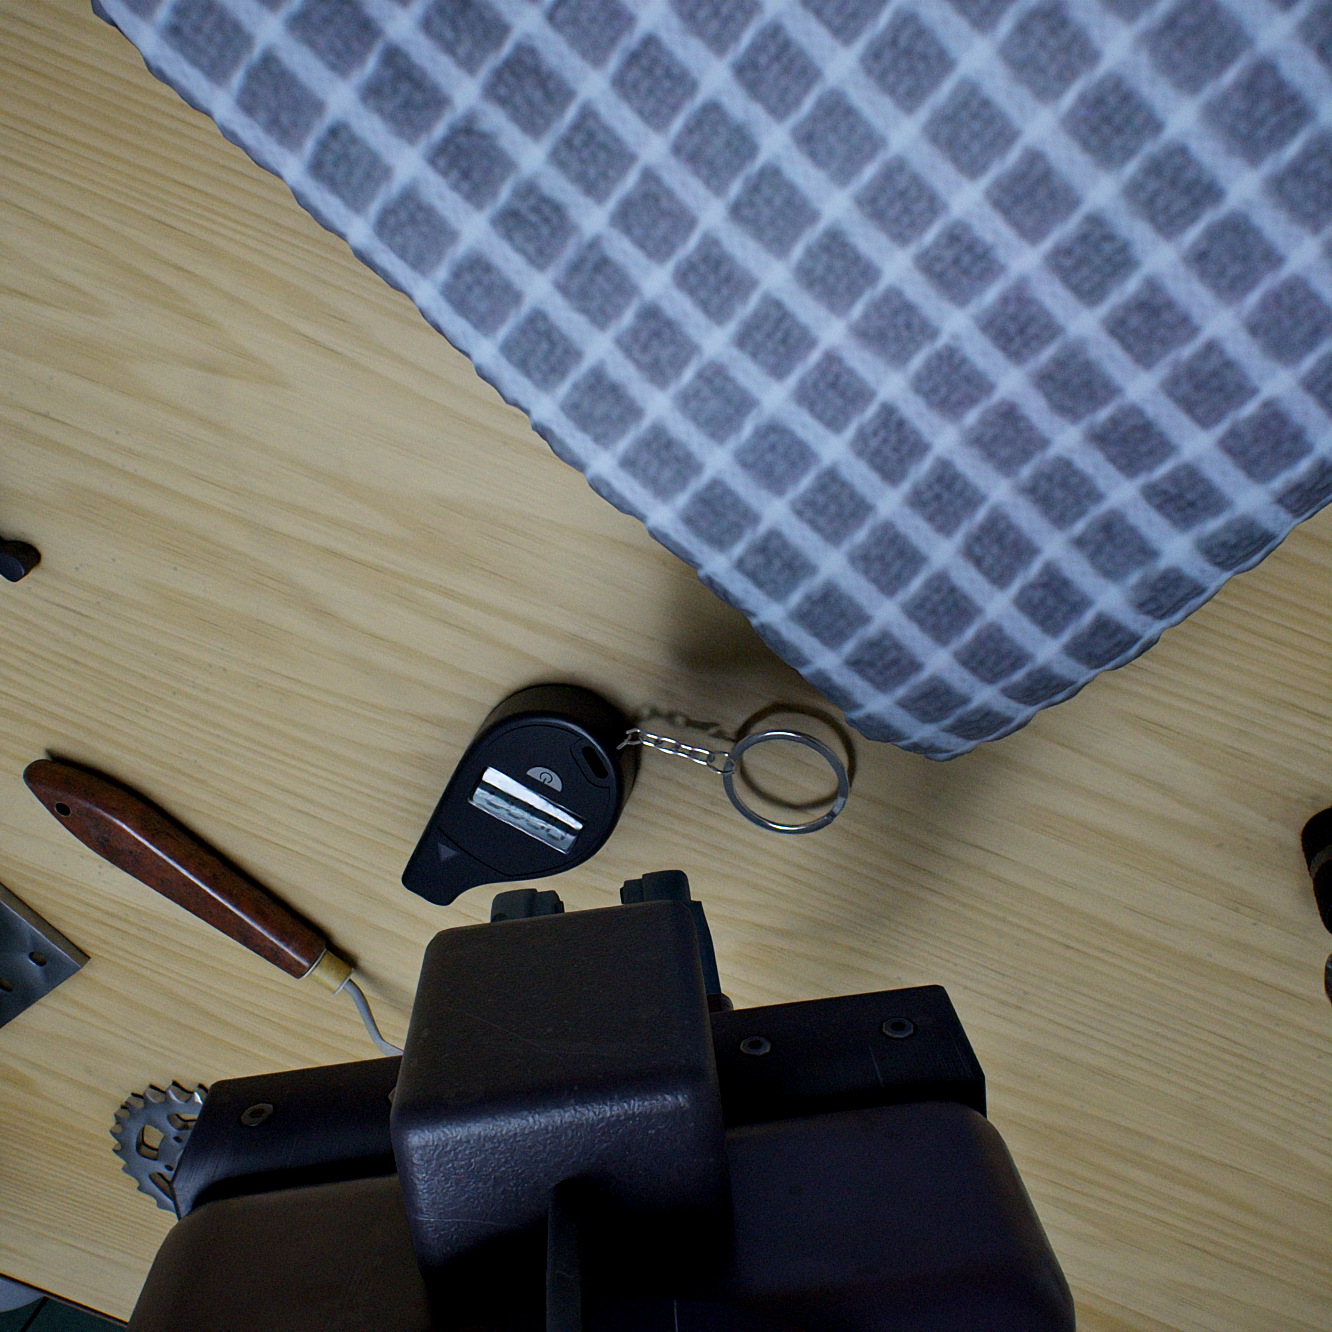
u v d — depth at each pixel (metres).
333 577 0.302
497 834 0.312
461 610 0.299
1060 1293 0.130
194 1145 0.160
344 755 0.329
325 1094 0.166
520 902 0.219
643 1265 0.134
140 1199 0.452
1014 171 0.162
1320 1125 0.320
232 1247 0.142
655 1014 0.137
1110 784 0.284
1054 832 0.294
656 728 0.304
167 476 0.298
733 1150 0.148
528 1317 0.119
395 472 0.284
